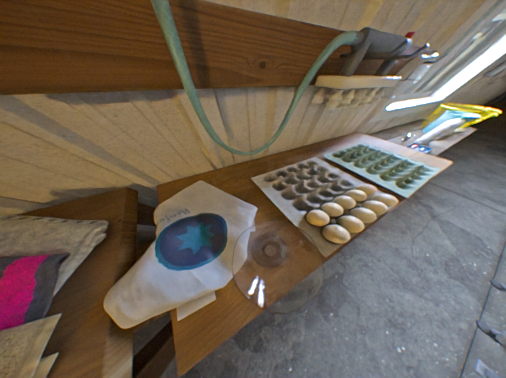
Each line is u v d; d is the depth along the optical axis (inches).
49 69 4.75
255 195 12.61
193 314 6.49
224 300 6.91
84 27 4.38
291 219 9.83
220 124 11.39
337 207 9.30
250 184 13.78
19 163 7.56
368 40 7.31
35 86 4.92
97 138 8.23
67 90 5.34
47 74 4.82
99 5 4.18
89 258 7.38
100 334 5.33
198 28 5.49
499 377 20.45
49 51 4.46
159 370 7.20
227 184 13.69
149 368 6.88
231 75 7.51
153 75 6.09
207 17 5.35
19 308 5.24
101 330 5.41
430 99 32.82
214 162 14.68
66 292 6.27
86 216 9.38
